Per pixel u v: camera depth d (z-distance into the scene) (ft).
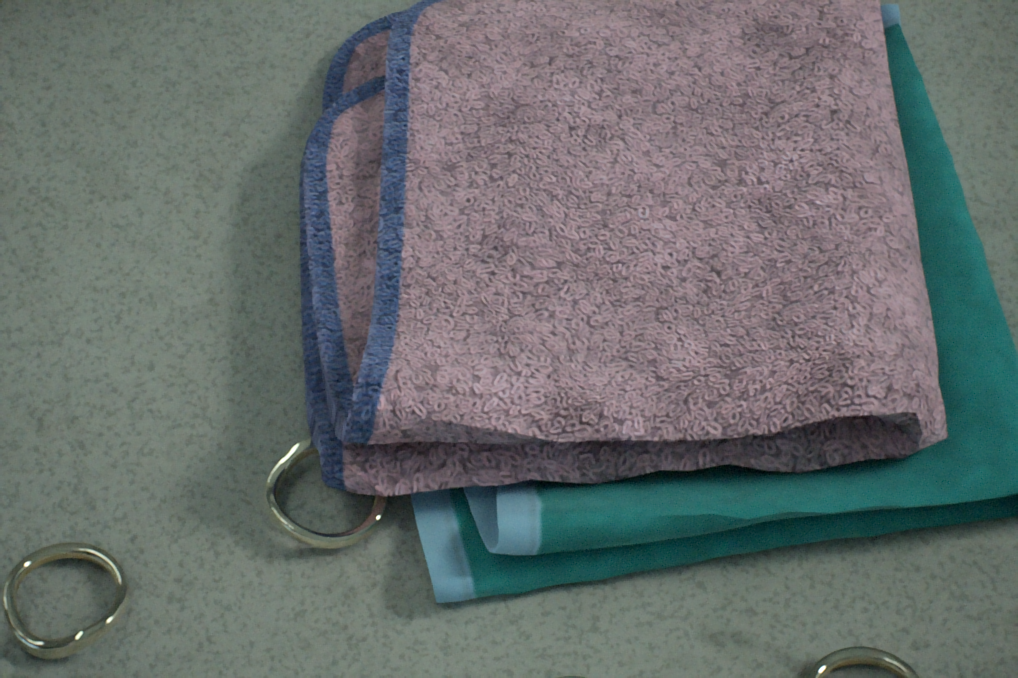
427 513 1.303
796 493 1.277
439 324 1.308
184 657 1.265
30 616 1.281
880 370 1.259
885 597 1.280
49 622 1.279
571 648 1.264
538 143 1.388
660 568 1.285
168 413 1.359
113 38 1.534
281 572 1.295
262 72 1.515
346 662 1.262
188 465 1.337
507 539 1.249
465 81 1.423
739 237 1.340
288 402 1.362
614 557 1.276
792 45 1.429
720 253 1.334
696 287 1.320
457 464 1.291
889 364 1.263
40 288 1.414
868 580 1.286
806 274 1.311
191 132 1.485
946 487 1.277
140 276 1.418
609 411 1.265
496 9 1.483
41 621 1.279
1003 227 1.430
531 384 1.274
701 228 1.346
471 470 1.289
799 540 1.289
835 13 1.447
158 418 1.357
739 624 1.272
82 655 1.266
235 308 1.403
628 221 1.351
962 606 1.276
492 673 1.256
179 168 1.468
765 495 1.276
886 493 1.274
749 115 1.395
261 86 1.508
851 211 1.340
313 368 1.329
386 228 1.357
